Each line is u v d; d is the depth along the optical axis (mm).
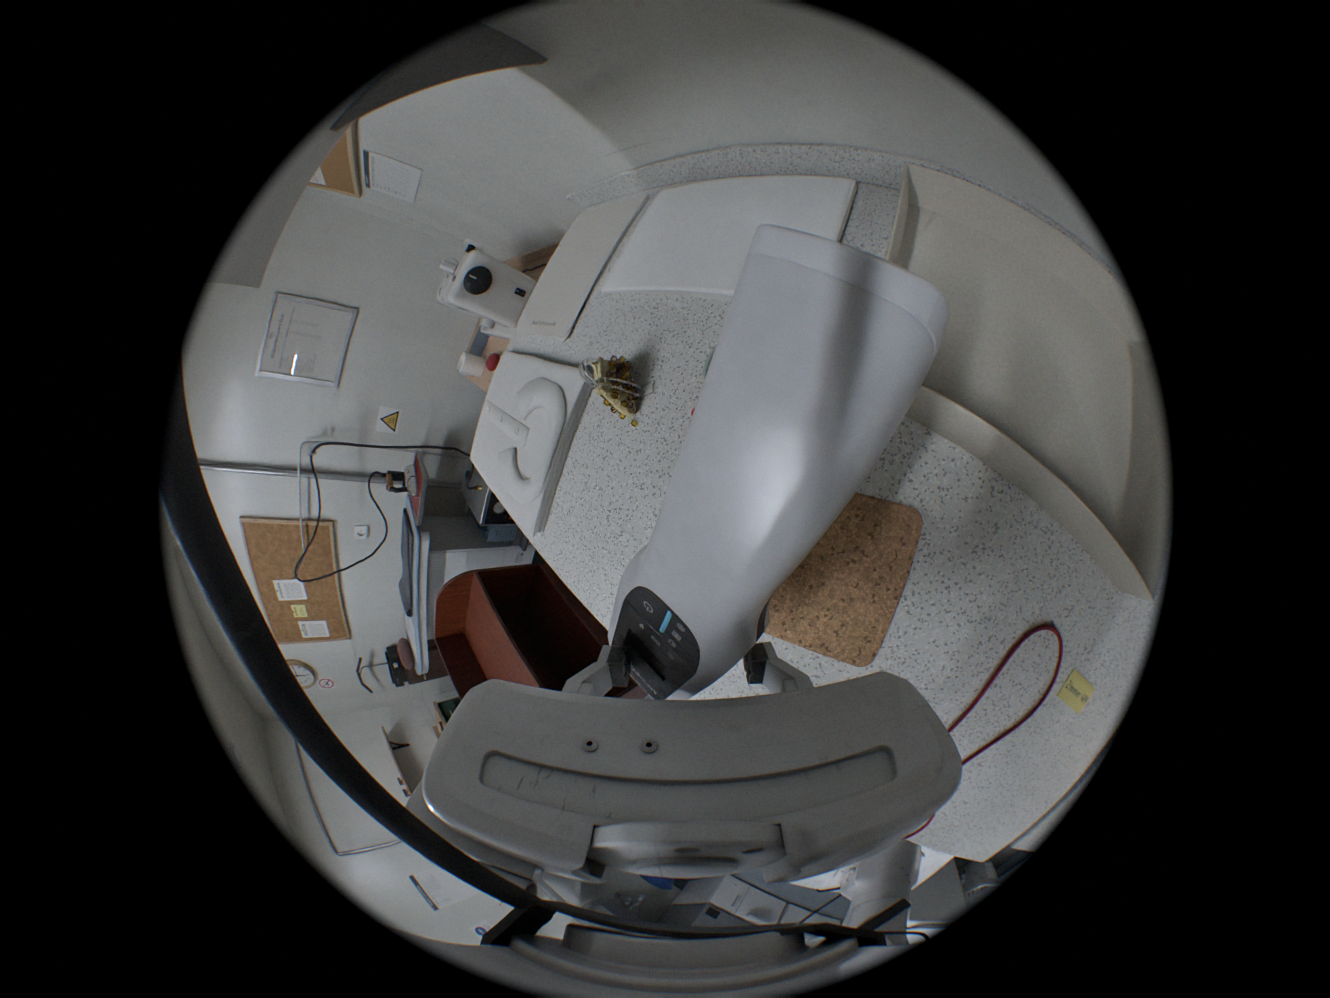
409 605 1058
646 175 306
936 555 162
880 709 77
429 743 1387
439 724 1363
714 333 273
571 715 93
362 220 396
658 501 300
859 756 63
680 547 85
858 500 198
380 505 1087
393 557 1238
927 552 167
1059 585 85
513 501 422
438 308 917
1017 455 97
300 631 725
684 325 293
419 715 1546
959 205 94
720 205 257
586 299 392
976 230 102
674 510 82
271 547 550
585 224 417
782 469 56
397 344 851
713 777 67
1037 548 106
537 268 798
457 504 1481
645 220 323
